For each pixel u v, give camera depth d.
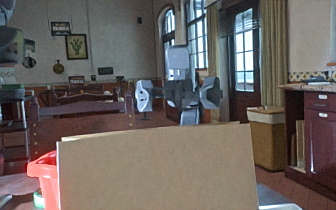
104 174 0.288
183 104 0.581
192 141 0.311
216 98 0.546
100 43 9.018
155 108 9.136
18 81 8.443
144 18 9.361
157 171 0.301
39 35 8.520
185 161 0.307
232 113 5.184
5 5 0.505
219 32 5.063
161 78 9.078
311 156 2.457
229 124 0.337
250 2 4.441
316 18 2.940
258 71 4.360
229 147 0.314
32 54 8.500
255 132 3.115
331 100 2.212
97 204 0.283
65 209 0.275
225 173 0.311
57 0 8.599
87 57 8.897
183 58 0.587
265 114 2.907
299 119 2.795
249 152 0.315
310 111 2.421
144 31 9.388
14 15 8.312
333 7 2.780
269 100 3.585
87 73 8.965
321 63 2.916
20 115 8.505
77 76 8.765
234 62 5.034
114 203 0.287
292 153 2.735
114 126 1.342
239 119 5.017
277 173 2.914
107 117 1.337
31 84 8.539
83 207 0.279
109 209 0.285
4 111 7.804
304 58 3.128
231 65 5.100
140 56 9.403
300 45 3.171
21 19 8.367
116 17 9.107
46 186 0.536
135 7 9.257
